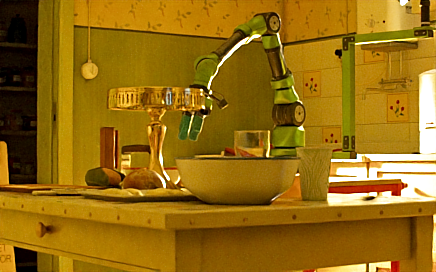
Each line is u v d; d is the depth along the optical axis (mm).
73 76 4309
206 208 1651
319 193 1940
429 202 1903
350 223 1868
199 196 1810
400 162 3533
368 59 4476
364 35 2950
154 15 4563
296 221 1700
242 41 2918
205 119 4722
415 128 4216
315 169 1935
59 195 2182
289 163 1777
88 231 1916
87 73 4310
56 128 4259
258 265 1735
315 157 1933
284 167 1768
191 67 4680
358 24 4237
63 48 4264
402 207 1856
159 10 4580
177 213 1556
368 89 4128
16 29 6872
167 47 4603
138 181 2187
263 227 1743
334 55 4677
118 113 4440
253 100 4896
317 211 1728
